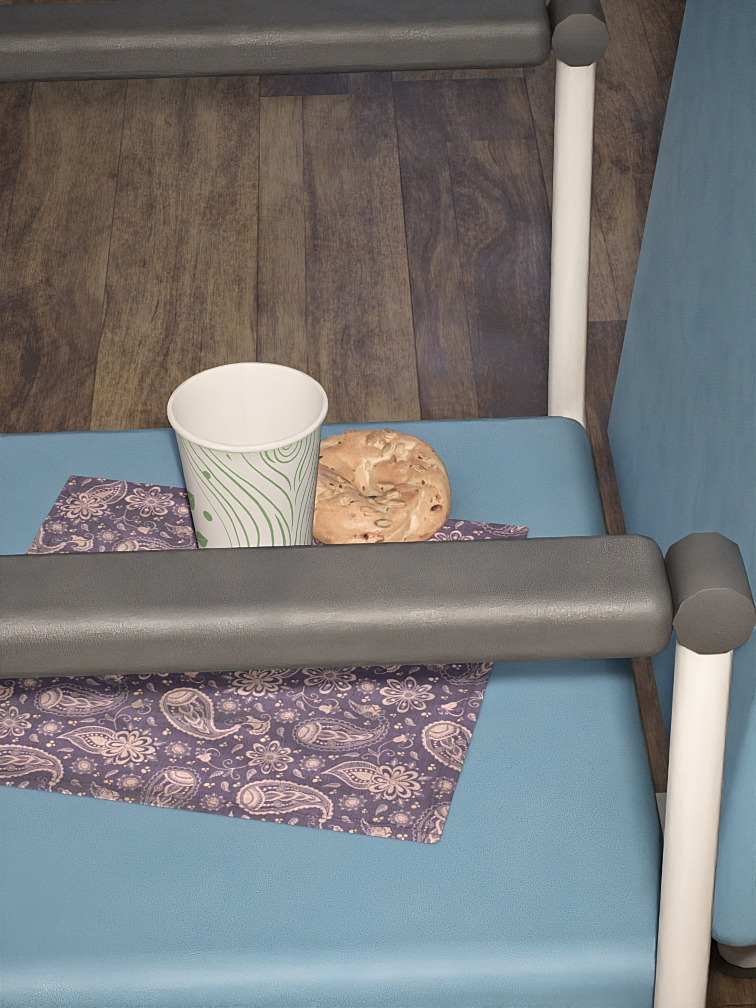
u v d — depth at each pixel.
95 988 1.115
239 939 1.127
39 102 2.930
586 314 1.480
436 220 2.682
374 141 2.834
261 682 1.274
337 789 1.207
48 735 1.243
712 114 1.227
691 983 1.064
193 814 1.195
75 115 2.901
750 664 1.074
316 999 1.119
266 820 1.190
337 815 1.191
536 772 1.215
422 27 1.356
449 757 1.224
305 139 2.841
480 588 0.942
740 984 1.770
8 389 2.423
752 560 1.083
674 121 1.320
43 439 1.460
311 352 2.468
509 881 1.154
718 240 1.194
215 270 2.603
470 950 1.121
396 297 2.552
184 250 2.639
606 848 1.171
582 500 1.403
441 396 2.399
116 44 1.353
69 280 2.591
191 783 1.212
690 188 1.267
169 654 0.939
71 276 2.598
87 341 2.493
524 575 0.948
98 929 1.134
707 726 0.985
